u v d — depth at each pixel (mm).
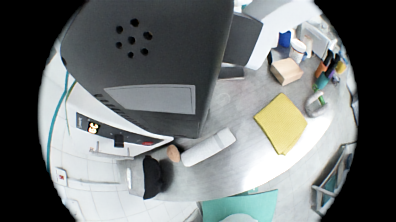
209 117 333
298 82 213
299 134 168
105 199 193
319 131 126
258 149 230
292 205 346
